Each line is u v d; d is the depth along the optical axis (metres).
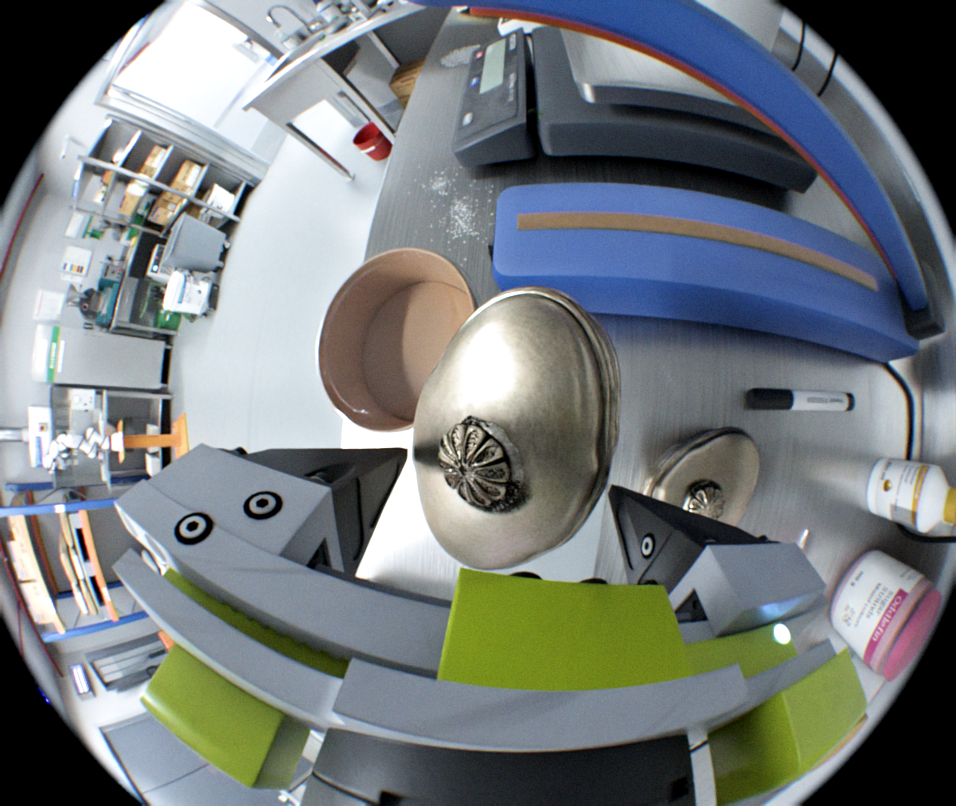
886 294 0.072
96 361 1.497
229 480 0.052
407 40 0.821
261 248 1.799
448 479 0.103
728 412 0.197
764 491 0.182
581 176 0.238
